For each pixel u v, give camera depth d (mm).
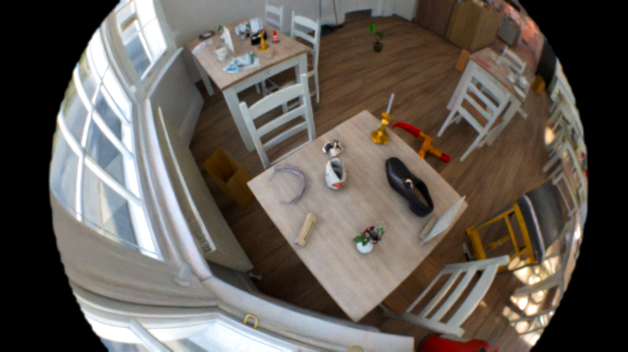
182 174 1015
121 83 929
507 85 1373
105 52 632
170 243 701
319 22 1433
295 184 920
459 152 1912
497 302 1225
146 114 1131
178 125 1793
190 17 1764
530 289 1004
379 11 3420
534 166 1846
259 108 1020
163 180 892
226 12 2022
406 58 2683
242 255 1263
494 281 1320
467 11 2387
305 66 1579
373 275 745
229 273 1145
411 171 944
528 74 3149
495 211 1611
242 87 1376
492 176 1783
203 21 1925
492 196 1682
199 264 722
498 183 1745
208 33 1688
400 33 3121
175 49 1541
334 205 875
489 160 1873
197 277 698
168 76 1527
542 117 2352
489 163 1856
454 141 1975
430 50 2876
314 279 1428
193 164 1533
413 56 2727
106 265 259
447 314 1251
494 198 1672
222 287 687
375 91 2294
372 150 996
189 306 457
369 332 616
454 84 2448
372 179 927
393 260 768
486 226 1552
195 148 1963
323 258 779
